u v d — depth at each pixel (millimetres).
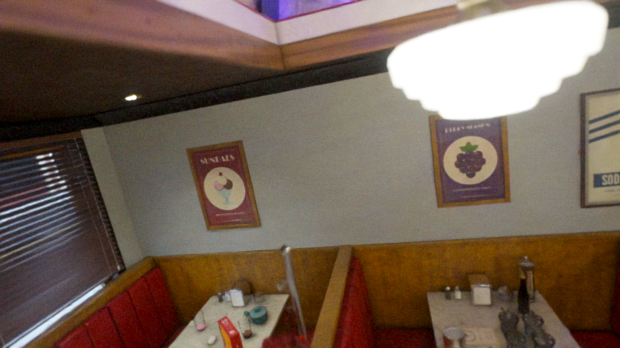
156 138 2414
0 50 562
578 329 2030
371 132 2040
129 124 2439
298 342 1059
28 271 1862
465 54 641
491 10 746
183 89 1772
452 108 803
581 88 1728
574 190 1857
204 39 937
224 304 2482
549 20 587
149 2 730
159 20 755
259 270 2474
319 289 2393
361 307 1970
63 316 1997
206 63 1073
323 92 2047
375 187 2122
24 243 1872
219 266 2552
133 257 2640
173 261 2647
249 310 2351
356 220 2210
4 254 1761
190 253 2609
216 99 2180
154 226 2625
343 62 1831
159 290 2627
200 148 2325
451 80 697
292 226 2335
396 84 846
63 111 1784
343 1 1581
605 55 1669
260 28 1409
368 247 2204
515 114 1830
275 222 2359
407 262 2181
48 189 2031
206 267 2584
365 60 1814
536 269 1998
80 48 637
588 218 1876
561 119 1785
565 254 1937
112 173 2542
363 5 1498
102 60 769
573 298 1990
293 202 2286
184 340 2154
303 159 2189
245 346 1997
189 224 2540
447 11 1420
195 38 893
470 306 1990
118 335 2218
